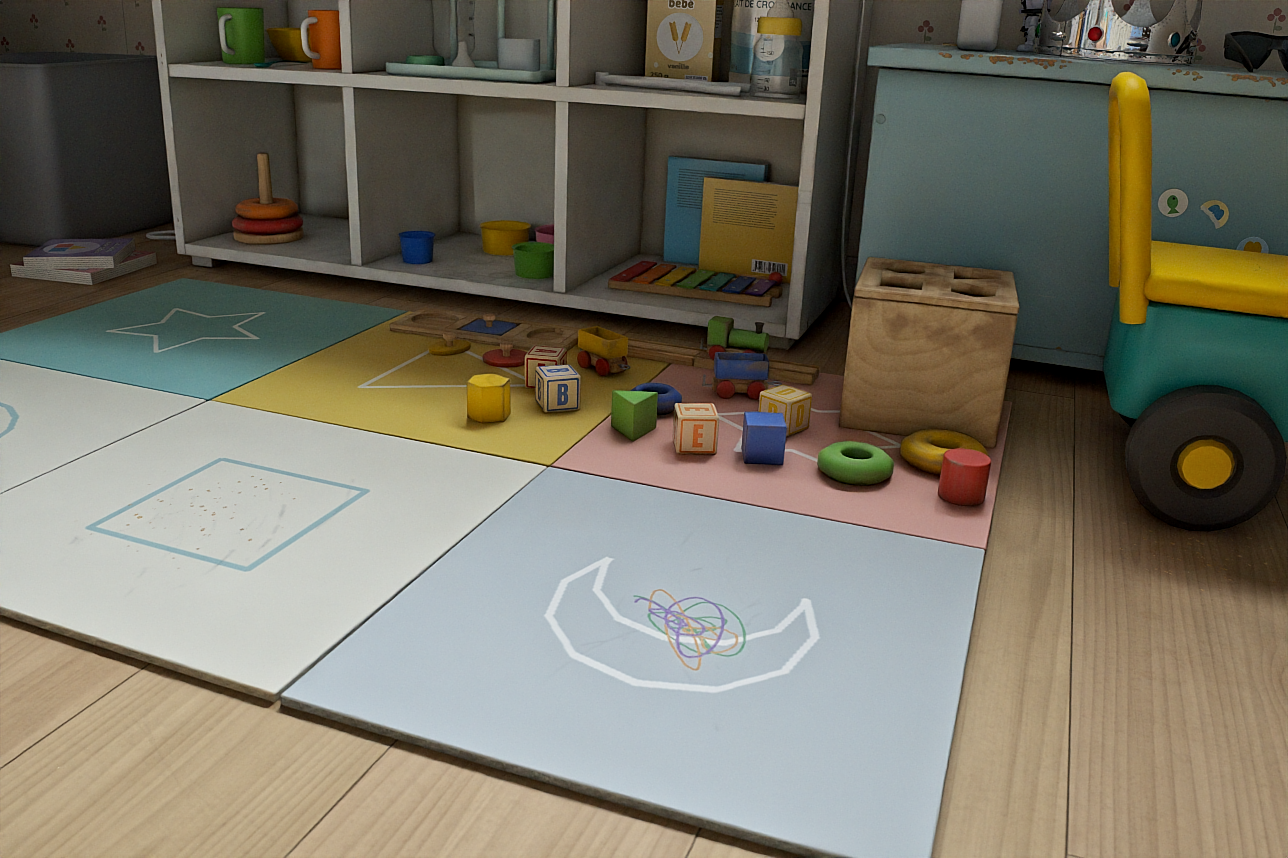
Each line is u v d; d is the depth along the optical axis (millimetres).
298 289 1598
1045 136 1219
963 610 797
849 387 1117
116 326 1367
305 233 1785
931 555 876
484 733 642
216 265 1709
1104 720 689
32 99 1689
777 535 899
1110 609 821
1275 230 1167
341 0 1453
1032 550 908
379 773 616
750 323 1400
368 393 1174
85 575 789
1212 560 903
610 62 1495
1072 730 678
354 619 752
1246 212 1171
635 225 1695
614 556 854
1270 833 593
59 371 1201
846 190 1489
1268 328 914
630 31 1543
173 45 1590
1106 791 624
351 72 1485
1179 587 857
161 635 721
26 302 1485
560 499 946
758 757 631
